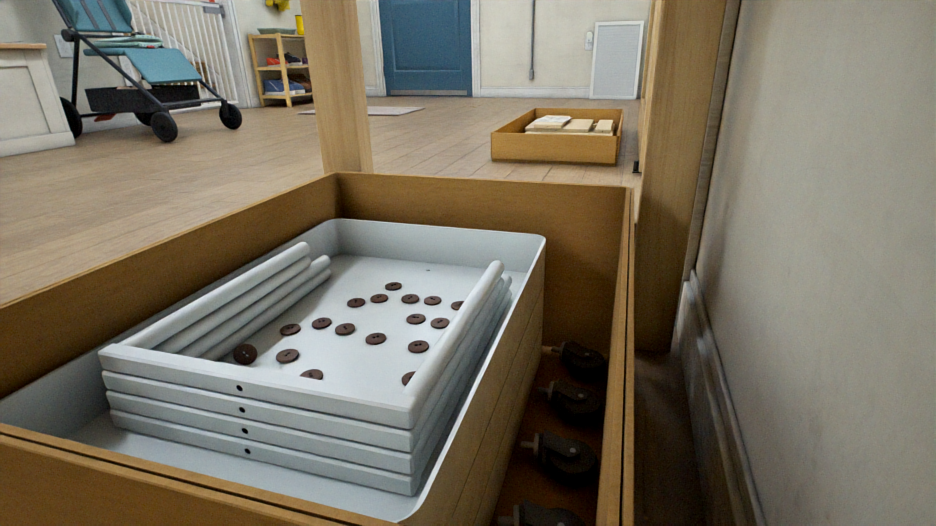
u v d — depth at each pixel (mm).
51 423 353
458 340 373
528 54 4435
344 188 695
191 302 461
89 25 2513
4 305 328
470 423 320
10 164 2014
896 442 195
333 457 321
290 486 320
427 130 2729
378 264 656
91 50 2444
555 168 1790
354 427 305
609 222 609
